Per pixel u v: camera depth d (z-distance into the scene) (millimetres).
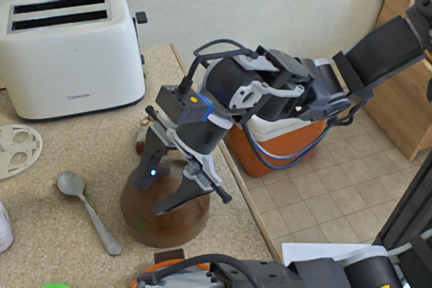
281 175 1815
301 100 571
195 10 1515
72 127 807
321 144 1945
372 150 1922
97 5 757
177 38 1575
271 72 498
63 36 695
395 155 1902
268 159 1729
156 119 551
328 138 1973
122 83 793
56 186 708
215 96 487
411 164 1866
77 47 711
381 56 562
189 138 492
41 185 709
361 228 1635
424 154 1908
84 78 758
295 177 1808
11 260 614
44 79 737
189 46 1621
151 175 559
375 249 401
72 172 716
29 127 800
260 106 520
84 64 737
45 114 793
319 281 362
